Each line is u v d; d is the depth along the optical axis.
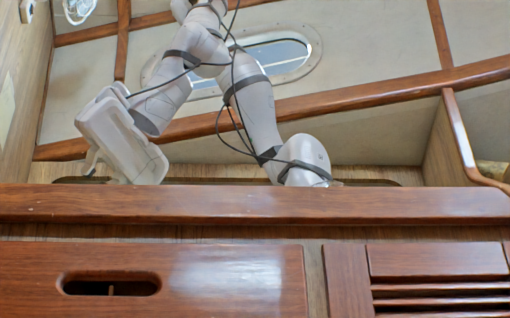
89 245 1.107
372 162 1.962
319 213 1.153
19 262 1.079
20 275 1.064
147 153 1.335
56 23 2.159
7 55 1.659
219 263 1.098
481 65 1.792
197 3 1.551
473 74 1.781
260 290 1.070
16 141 1.758
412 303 1.066
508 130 1.896
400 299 1.077
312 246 1.148
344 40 1.958
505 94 1.810
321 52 1.946
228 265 1.096
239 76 1.561
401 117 1.853
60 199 1.145
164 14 2.128
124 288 1.278
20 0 1.761
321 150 1.507
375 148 1.926
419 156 1.952
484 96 1.812
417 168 1.962
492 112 1.851
